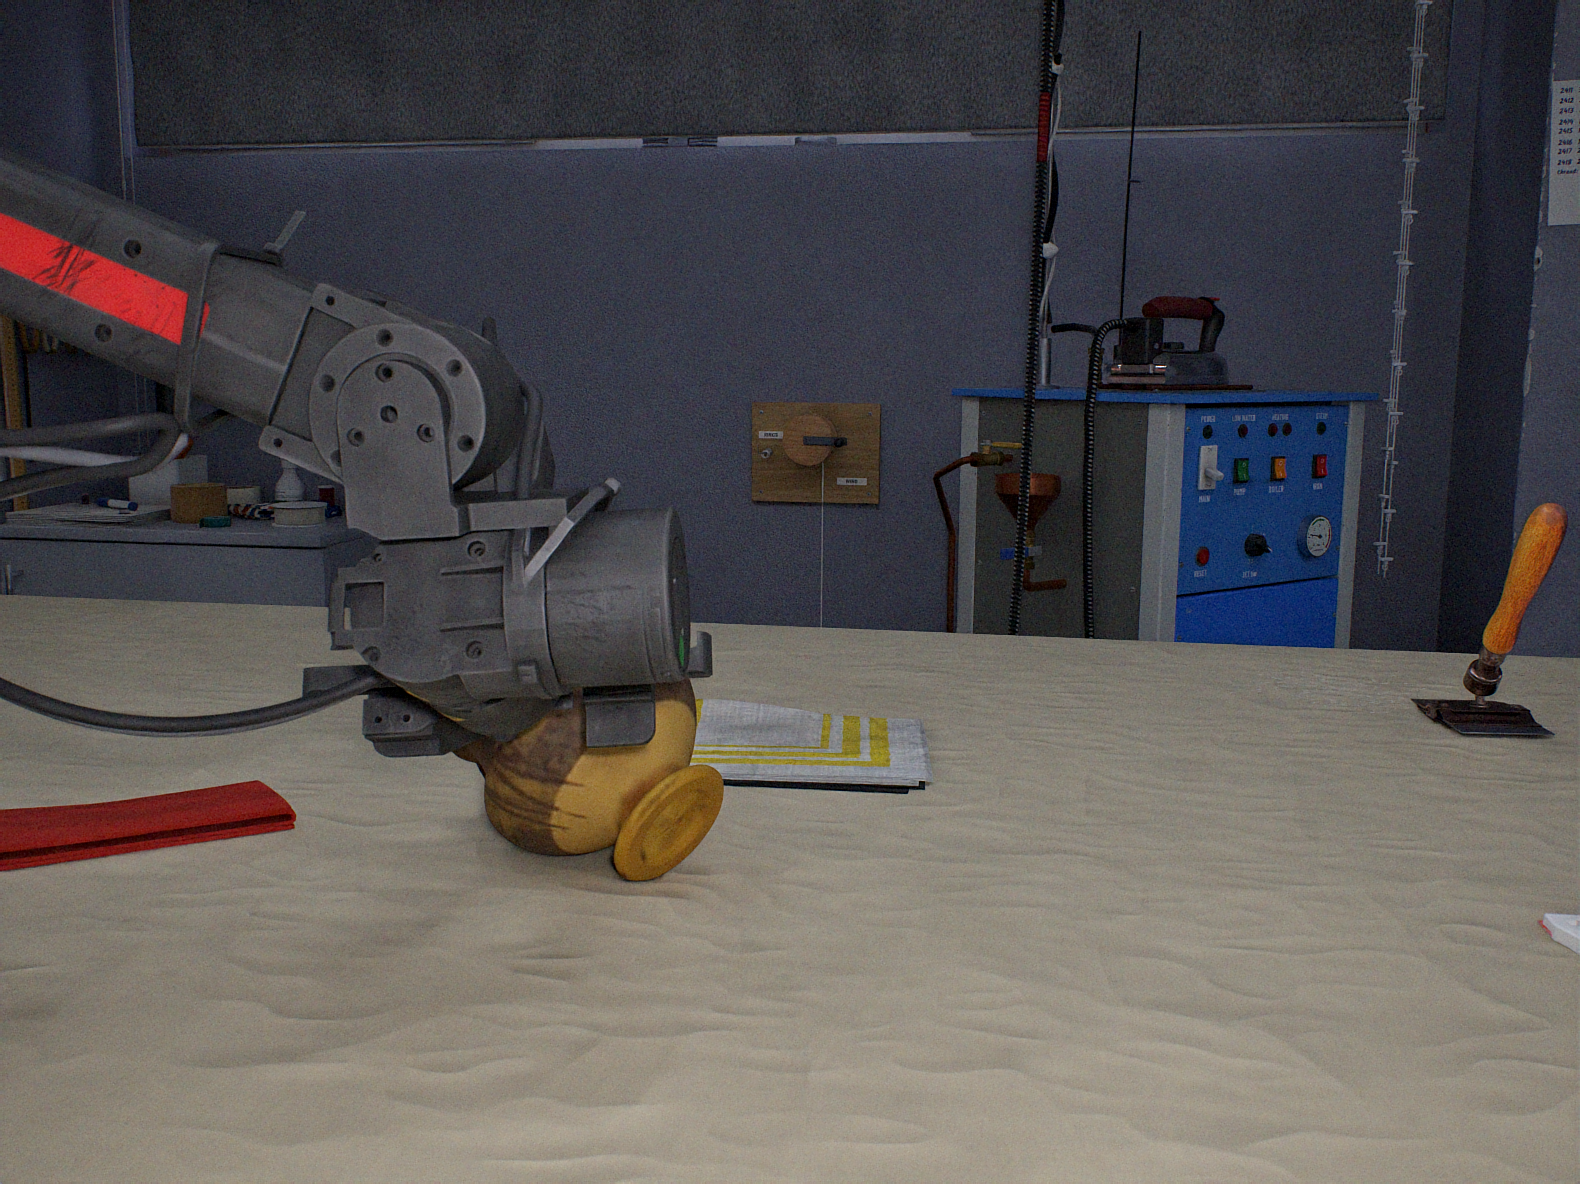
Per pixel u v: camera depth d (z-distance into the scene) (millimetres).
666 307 2989
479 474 526
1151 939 674
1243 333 2796
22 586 2864
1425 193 2702
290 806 820
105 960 642
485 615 509
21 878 741
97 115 3137
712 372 2992
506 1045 566
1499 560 2435
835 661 1284
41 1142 494
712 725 1040
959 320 2888
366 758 966
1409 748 1009
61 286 495
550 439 3075
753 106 2841
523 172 3001
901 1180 475
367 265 3091
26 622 1444
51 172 519
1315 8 2637
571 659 503
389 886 735
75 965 637
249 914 696
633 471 3053
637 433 3039
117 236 491
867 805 872
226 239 3139
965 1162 486
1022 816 854
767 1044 569
